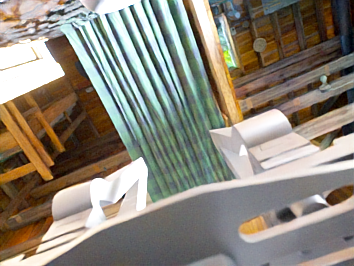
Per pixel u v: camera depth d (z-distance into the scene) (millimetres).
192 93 1295
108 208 2153
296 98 2694
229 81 1302
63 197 108
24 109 4044
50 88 4170
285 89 3293
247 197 60
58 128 4413
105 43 1169
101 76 1230
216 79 1327
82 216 100
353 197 64
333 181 60
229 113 1364
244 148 109
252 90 3878
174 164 1428
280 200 61
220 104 1722
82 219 98
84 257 64
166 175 1447
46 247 90
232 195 60
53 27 270
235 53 4250
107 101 1278
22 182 3503
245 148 101
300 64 3837
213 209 61
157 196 1505
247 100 3276
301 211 79
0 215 2695
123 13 1123
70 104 3668
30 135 2310
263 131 98
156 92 1287
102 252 64
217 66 1267
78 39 1163
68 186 3348
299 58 4348
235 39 4143
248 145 98
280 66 4352
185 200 60
